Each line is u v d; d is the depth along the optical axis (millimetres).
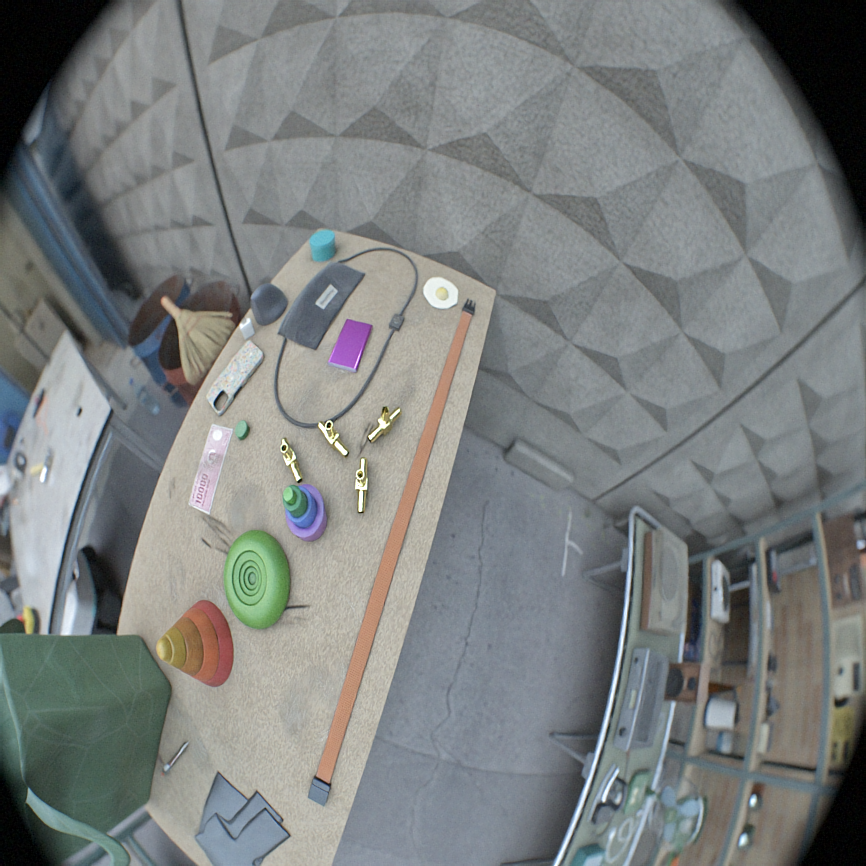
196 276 1033
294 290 561
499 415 1182
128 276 1121
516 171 428
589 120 254
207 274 1005
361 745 321
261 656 334
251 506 402
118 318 984
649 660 661
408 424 493
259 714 302
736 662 571
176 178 491
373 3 160
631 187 305
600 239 454
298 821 249
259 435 441
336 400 485
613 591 1239
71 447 303
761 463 448
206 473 399
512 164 416
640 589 836
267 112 377
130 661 204
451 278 647
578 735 968
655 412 710
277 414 458
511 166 421
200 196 590
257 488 413
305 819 253
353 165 524
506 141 374
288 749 294
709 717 492
